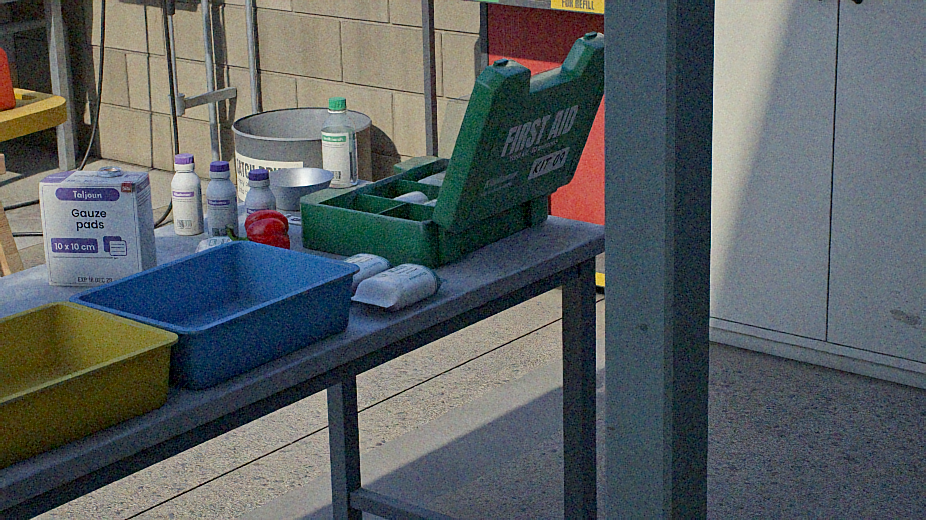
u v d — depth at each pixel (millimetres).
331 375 2407
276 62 5775
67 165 6283
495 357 4428
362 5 5486
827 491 3650
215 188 2782
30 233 5525
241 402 2236
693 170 2178
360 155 5329
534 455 3855
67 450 2051
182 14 5990
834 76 4101
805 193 4222
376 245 2690
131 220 2581
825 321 4274
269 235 2624
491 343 4523
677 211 2165
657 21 2099
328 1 5569
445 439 3948
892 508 3569
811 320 4297
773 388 4189
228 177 2789
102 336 2238
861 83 4063
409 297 2473
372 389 4244
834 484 3681
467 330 4620
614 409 2282
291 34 5703
